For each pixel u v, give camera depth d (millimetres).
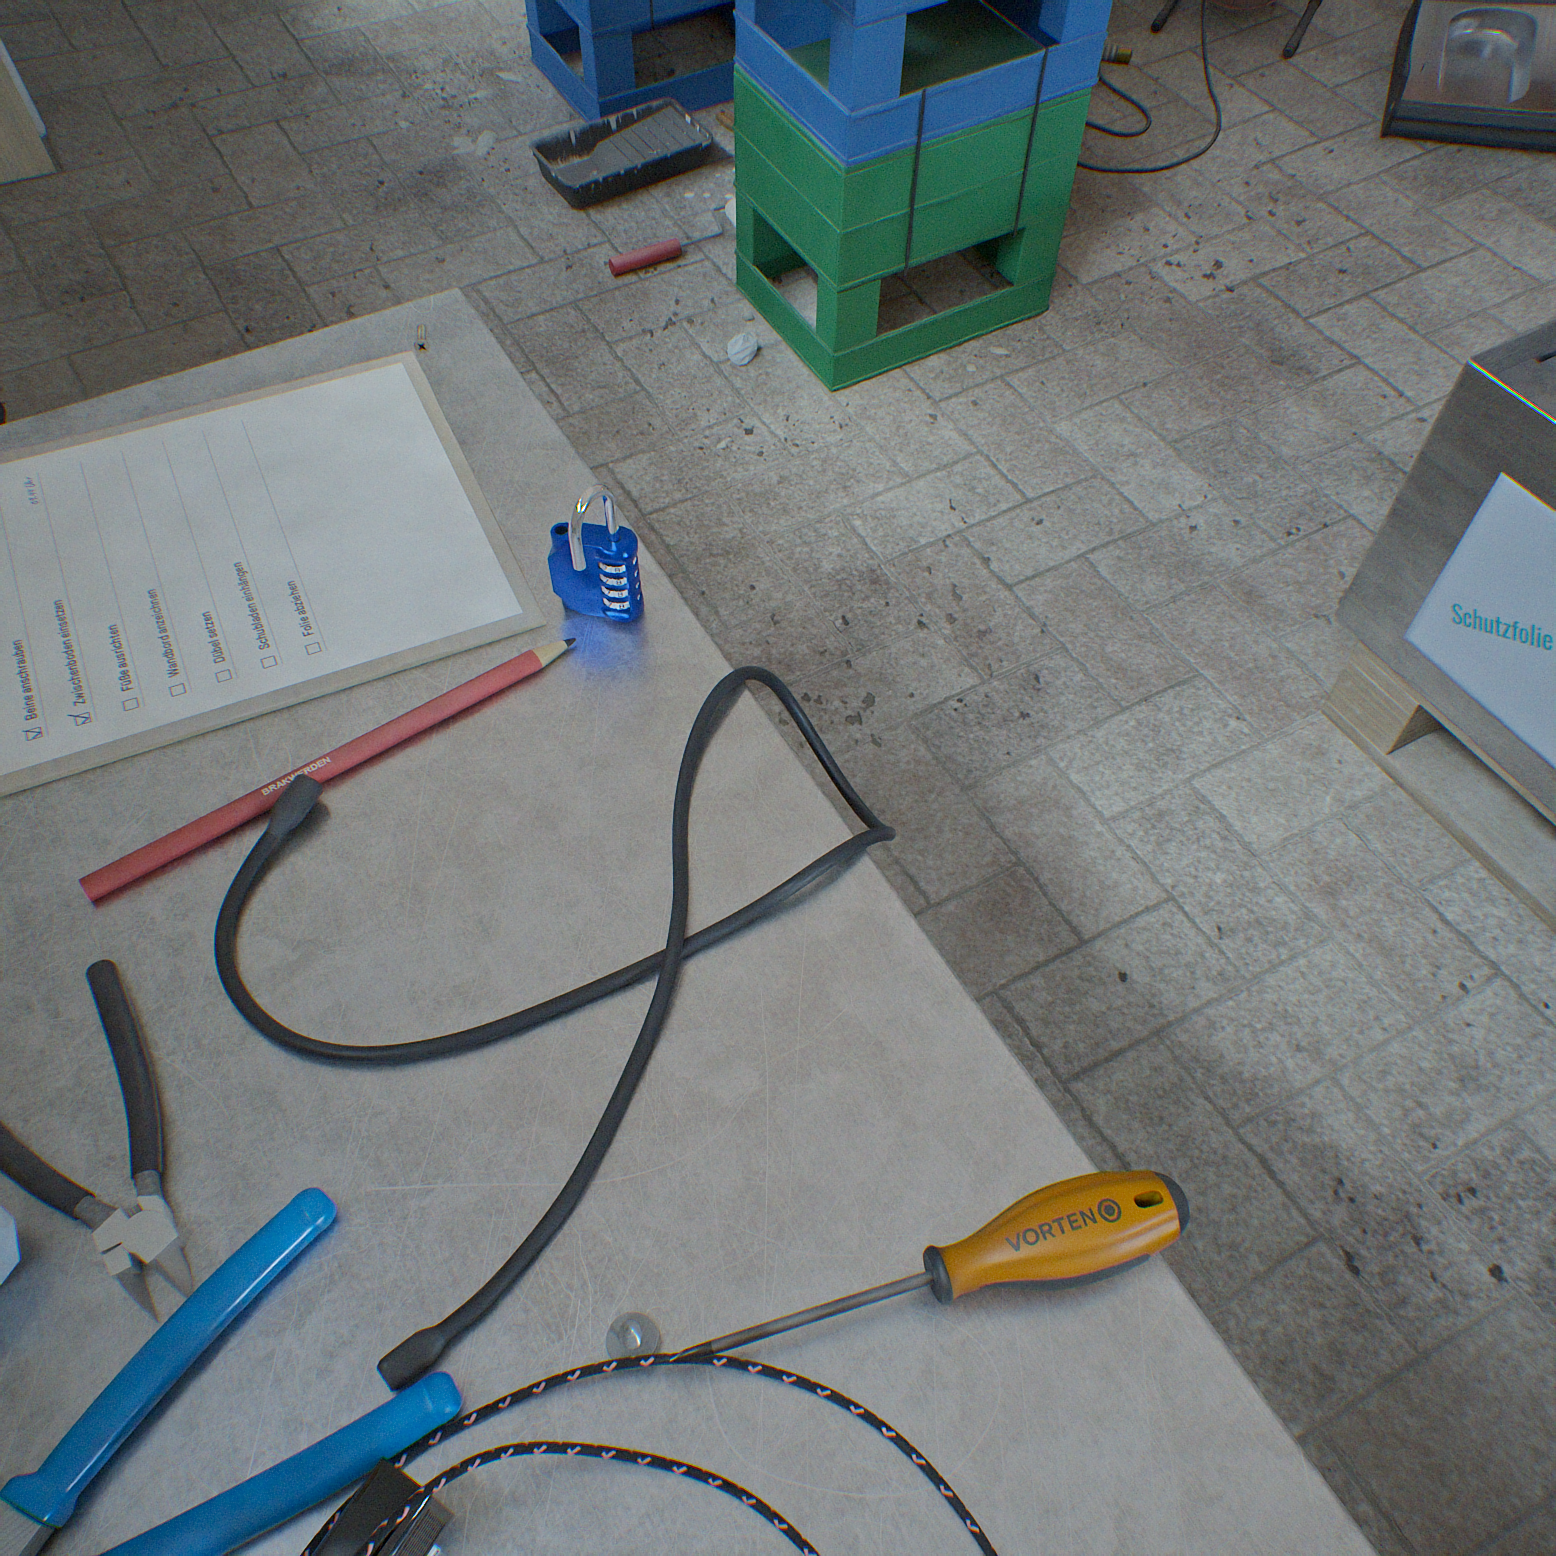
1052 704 1735
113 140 2473
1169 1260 1335
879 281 1972
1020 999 1495
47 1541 449
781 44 1960
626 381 2104
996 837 1618
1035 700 1739
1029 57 1822
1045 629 1809
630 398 2081
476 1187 511
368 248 2298
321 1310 487
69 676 649
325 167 2435
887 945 570
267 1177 514
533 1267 495
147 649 659
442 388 778
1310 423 2042
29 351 2136
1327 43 2661
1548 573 1348
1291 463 1992
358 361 791
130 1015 544
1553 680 1393
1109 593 1846
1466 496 1394
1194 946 1534
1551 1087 1440
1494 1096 1434
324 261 2277
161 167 2428
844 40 1689
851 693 1746
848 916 578
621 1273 493
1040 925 1549
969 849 1608
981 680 1758
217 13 2730
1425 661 1529
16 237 2303
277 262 2274
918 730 1711
